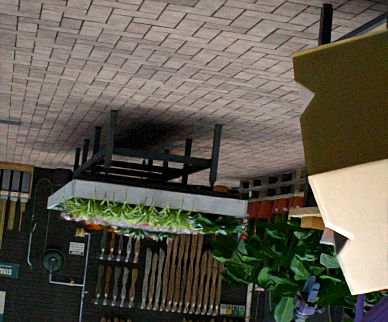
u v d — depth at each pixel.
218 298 14.004
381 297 9.856
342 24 3.852
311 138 0.072
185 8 3.884
